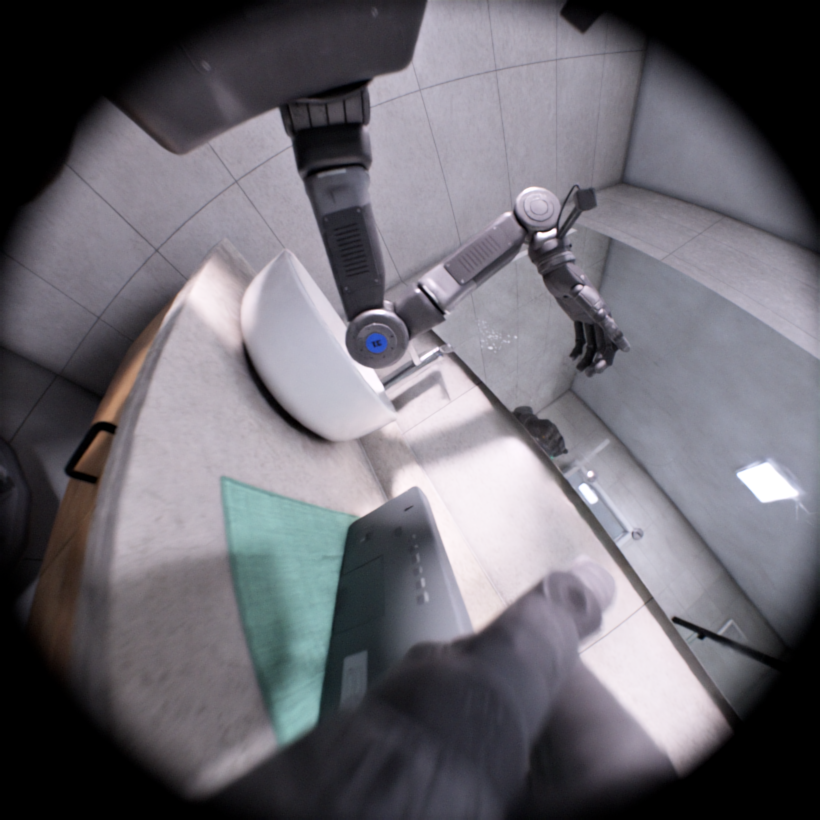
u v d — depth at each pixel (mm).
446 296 338
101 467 187
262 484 216
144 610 70
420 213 765
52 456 383
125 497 91
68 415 461
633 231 723
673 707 209
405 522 256
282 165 480
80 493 192
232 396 245
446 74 429
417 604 155
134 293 489
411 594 166
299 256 701
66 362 461
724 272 515
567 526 426
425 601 154
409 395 681
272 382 285
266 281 295
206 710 63
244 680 86
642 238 692
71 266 347
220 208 481
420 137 558
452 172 683
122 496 90
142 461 111
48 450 378
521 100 532
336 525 294
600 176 869
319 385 287
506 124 590
